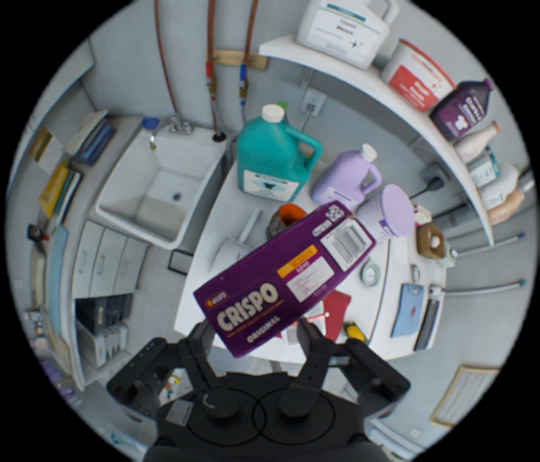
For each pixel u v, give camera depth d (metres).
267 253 0.128
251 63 0.345
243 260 0.126
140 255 1.102
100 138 0.467
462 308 0.508
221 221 0.487
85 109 0.363
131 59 0.234
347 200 0.456
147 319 1.121
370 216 0.477
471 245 0.582
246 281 0.117
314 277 0.120
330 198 0.485
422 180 0.562
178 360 0.069
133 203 0.800
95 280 0.584
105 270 0.684
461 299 0.550
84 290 0.476
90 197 0.471
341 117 0.486
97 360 0.455
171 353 0.068
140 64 0.285
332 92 0.400
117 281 0.821
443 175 0.422
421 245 0.573
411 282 0.560
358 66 0.170
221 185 0.924
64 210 0.379
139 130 0.667
